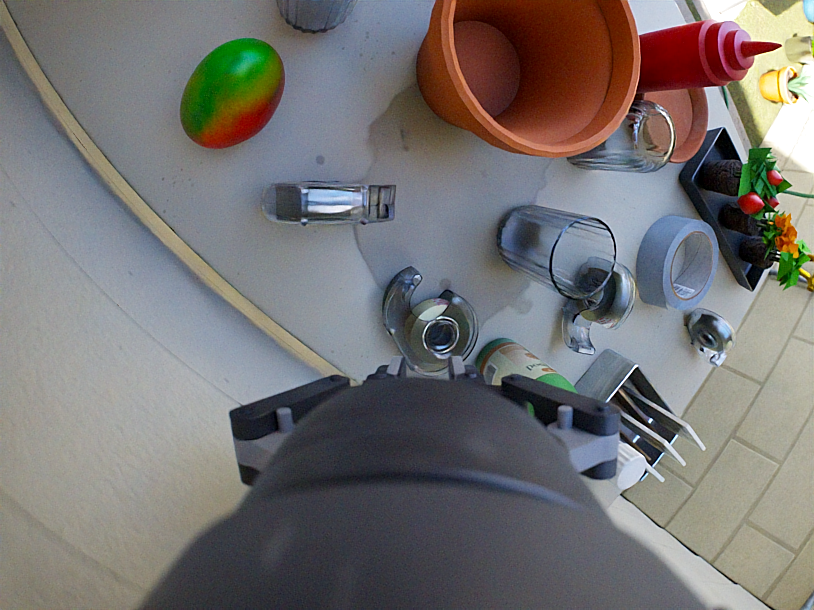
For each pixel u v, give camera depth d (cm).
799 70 219.4
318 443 5.5
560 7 30.1
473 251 39.2
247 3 24.6
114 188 23.4
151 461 10.9
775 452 106.8
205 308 26.0
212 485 13.1
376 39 30.9
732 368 136.0
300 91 28.6
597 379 47.7
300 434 6.3
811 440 101.7
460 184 37.3
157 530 8.6
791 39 202.8
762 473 104.9
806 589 72.8
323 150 30.5
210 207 26.3
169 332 19.6
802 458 100.0
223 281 34.0
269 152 28.2
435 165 35.8
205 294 27.5
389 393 7.4
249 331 29.9
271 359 29.6
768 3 192.4
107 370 11.9
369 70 31.1
